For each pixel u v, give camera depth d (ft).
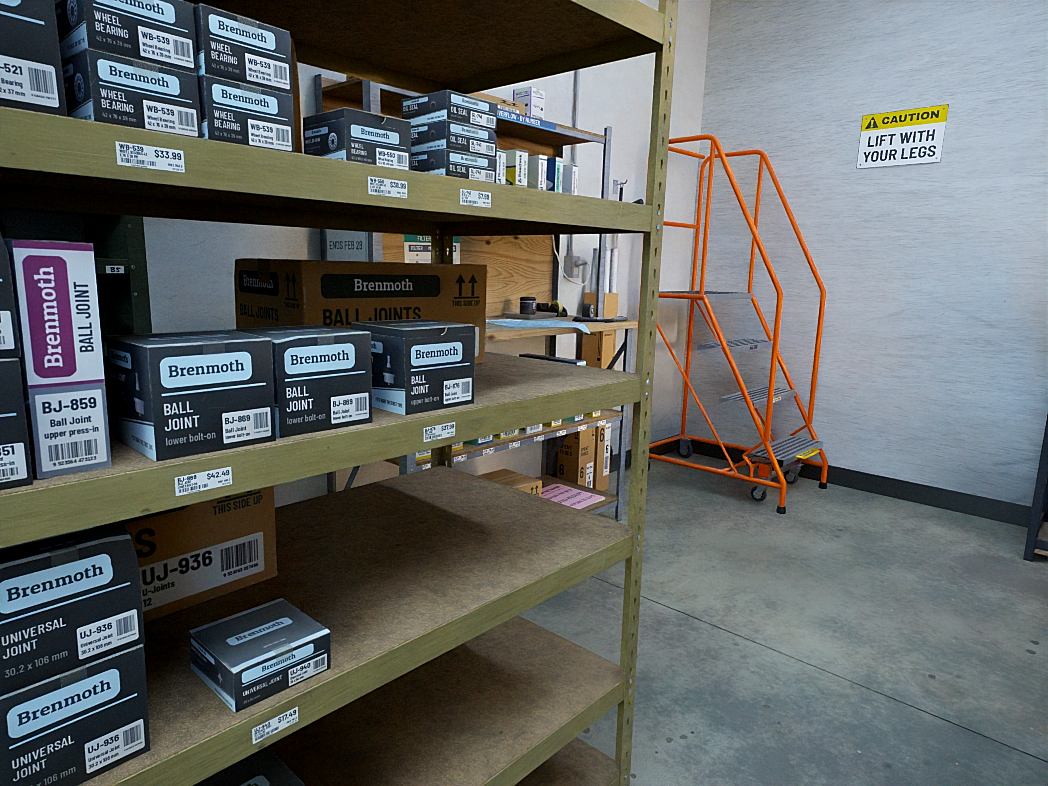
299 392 2.583
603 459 11.328
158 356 2.186
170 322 6.565
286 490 7.719
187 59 2.158
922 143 10.644
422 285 4.151
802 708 5.918
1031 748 5.544
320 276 3.681
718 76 12.712
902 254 11.011
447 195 2.884
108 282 5.678
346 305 3.813
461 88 5.105
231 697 2.587
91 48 1.970
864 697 6.101
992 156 10.101
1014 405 10.264
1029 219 9.899
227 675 2.589
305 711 2.736
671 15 3.861
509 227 4.940
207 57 2.189
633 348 12.468
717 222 13.043
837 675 6.416
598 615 7.367
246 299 4.133
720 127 12.793
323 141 2.704
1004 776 5.227
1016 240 10.023
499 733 4.020
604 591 7.913
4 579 2.001
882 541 9.630
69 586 2.129
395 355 2.986
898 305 11.131
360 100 7.572
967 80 10.203
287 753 3.829
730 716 5.780
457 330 3.135
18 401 1.933
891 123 10.893
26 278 1.943
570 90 10.224
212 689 2.712
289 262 3.682
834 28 11.315
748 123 12.432
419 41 4.265
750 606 7.660
